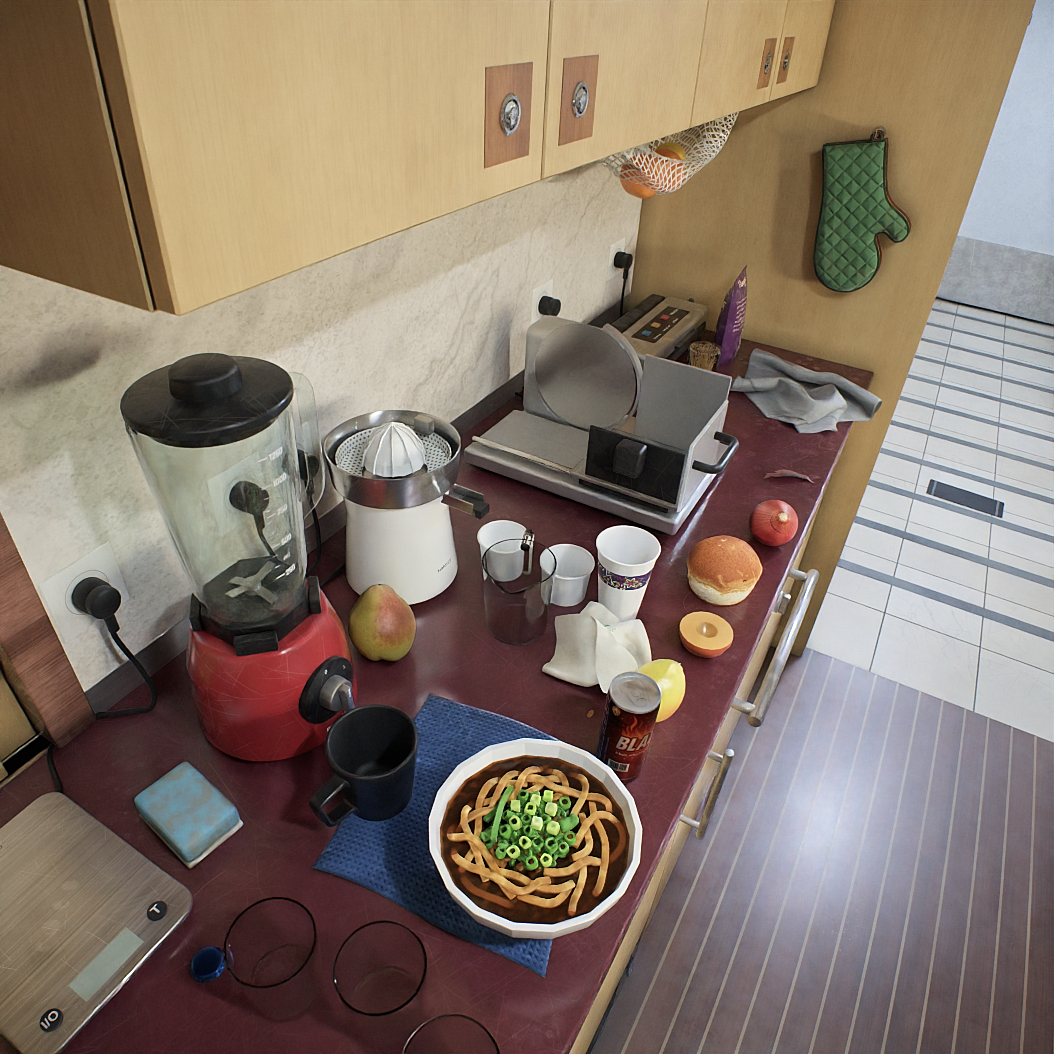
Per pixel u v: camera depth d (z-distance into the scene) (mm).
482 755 714
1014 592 2473
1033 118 4072
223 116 349
